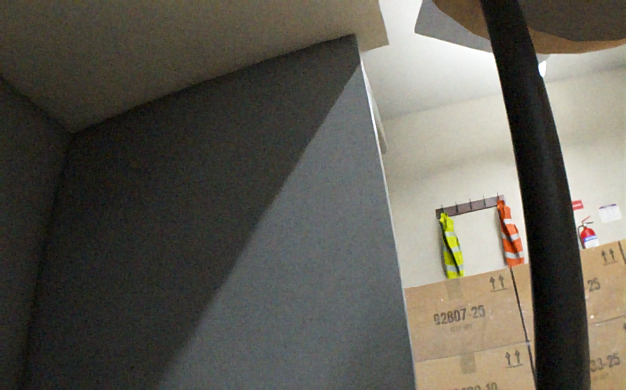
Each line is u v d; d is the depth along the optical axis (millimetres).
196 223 503
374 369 357
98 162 634
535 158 156
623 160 3466
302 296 414
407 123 4527
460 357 1173
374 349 366
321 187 466
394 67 3922
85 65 569
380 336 370
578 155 3670
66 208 613
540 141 157
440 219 3764
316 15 536
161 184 556
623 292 1070
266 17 533
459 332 1210
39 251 583
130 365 442
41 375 479
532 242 149
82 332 488
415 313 1287
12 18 468
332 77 539
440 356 1196
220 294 447
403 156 4355
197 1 499
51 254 577
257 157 518
